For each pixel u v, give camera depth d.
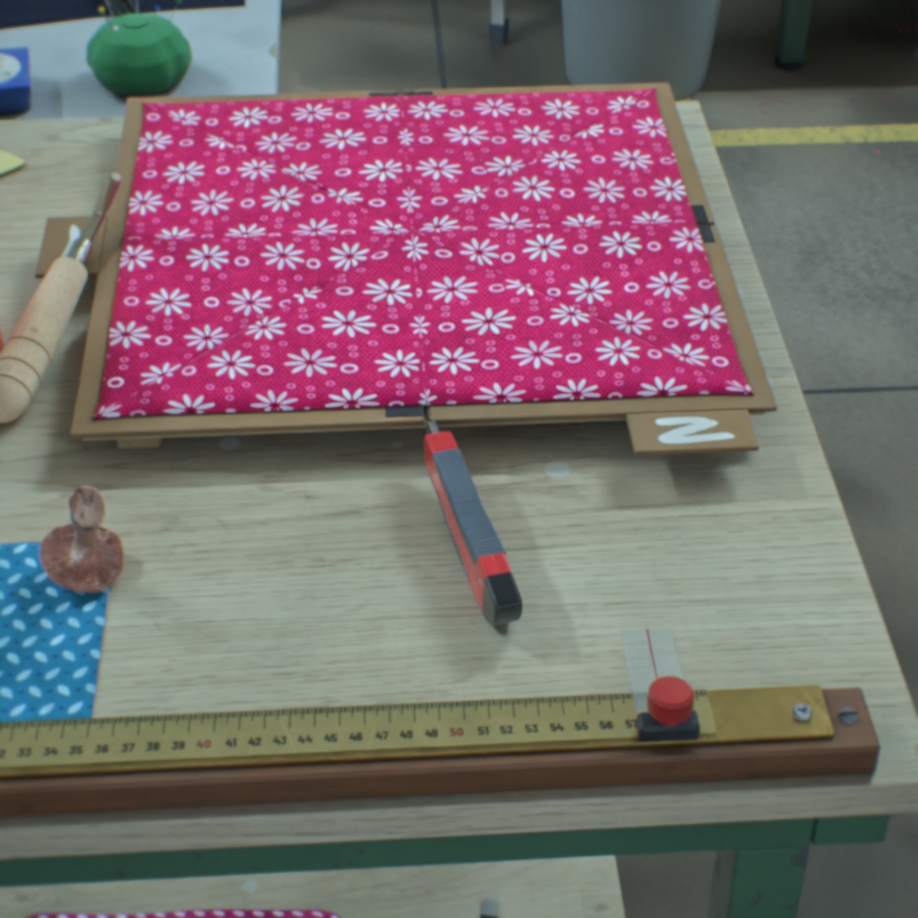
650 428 0.869
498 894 1.346
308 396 0.885
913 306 2.435
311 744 0.711
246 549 0.829
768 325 0.974
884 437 2.209
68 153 1.118
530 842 0.745
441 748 0.710
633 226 1.011
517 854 0.749
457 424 0.881
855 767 0.720
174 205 1.027
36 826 0.702
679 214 1.022
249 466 0.877
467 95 1.134
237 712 0.724
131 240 0.997
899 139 2.799
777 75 2.967
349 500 0.857
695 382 0.896
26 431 0.898
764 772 0.718
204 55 1.314
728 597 0.806
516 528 0.842
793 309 2.428
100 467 0.876
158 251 0.988
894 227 2.594
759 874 0.768
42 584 0.809
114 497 0.858
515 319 0.939
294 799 0.709
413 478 0.870
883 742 0.738
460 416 0.876
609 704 0.728
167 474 0.872
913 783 0.721
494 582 0.776
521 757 0.709
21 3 1.380
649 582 0.813
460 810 0.712
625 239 1.000
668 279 0.969
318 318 0.939
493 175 1.056
